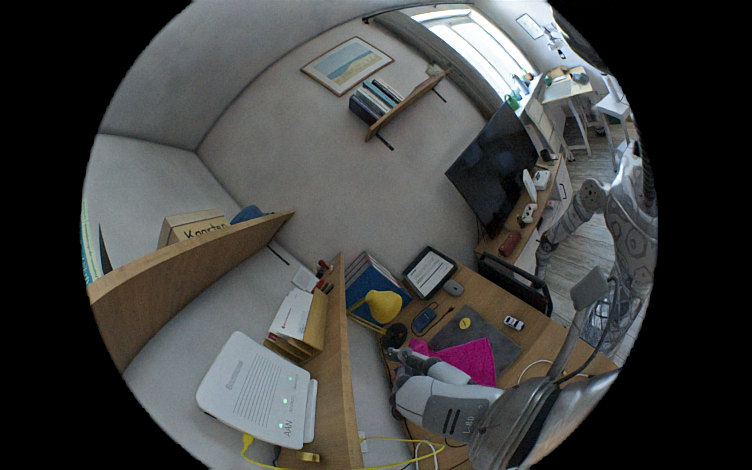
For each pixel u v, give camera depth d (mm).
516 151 864
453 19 901
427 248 1080
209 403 79
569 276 646
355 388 450
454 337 514
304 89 823
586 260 554
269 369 221
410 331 728
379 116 790
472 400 56
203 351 205
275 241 956
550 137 926
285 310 418
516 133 843
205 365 181
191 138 639
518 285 444
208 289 352
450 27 923
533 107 893
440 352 496
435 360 108
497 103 921
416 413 69
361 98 791
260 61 627
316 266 929
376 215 1026
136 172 214
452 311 636
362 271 895
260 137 841
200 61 276
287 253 964
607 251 382
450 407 59
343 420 146
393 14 663
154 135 327
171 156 484
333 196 972
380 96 756
